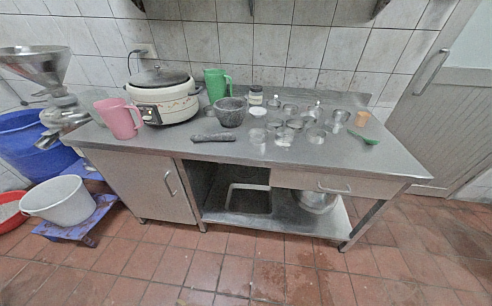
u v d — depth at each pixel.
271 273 1.021
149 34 0.965
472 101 0.986
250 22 0.871
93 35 1.005
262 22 0.865
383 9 0.778
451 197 1.463
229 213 1.107
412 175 0.595
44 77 0.844
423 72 0.916
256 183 1.313
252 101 0.965
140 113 0.722
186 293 0.937
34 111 1.352
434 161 1.275
